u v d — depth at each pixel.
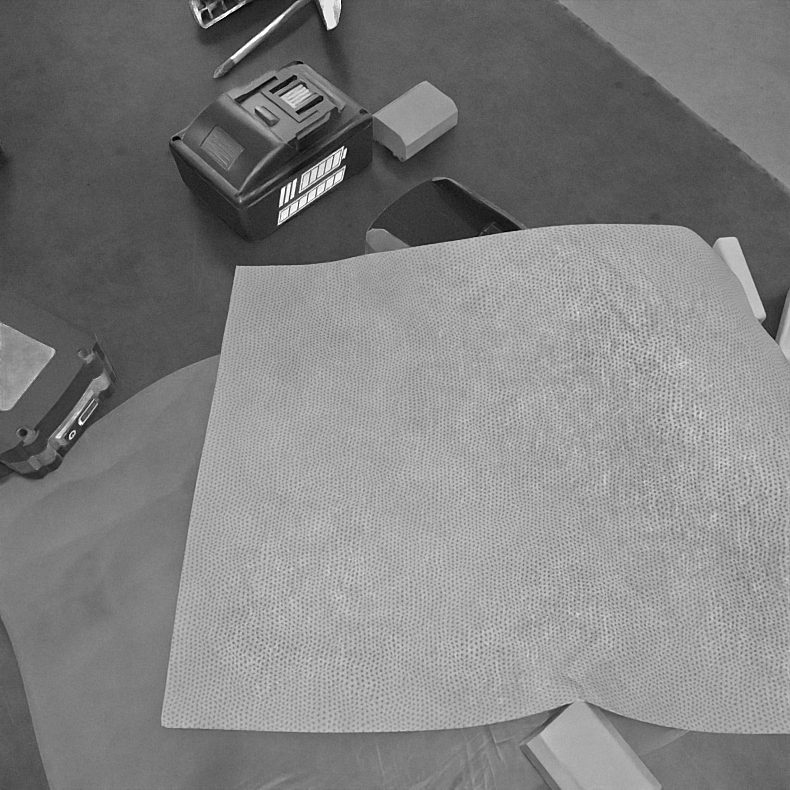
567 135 0.545
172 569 0.398
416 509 0.413
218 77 0.569
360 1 0.611
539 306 0.419
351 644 0.380
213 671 0.374
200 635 0.382
